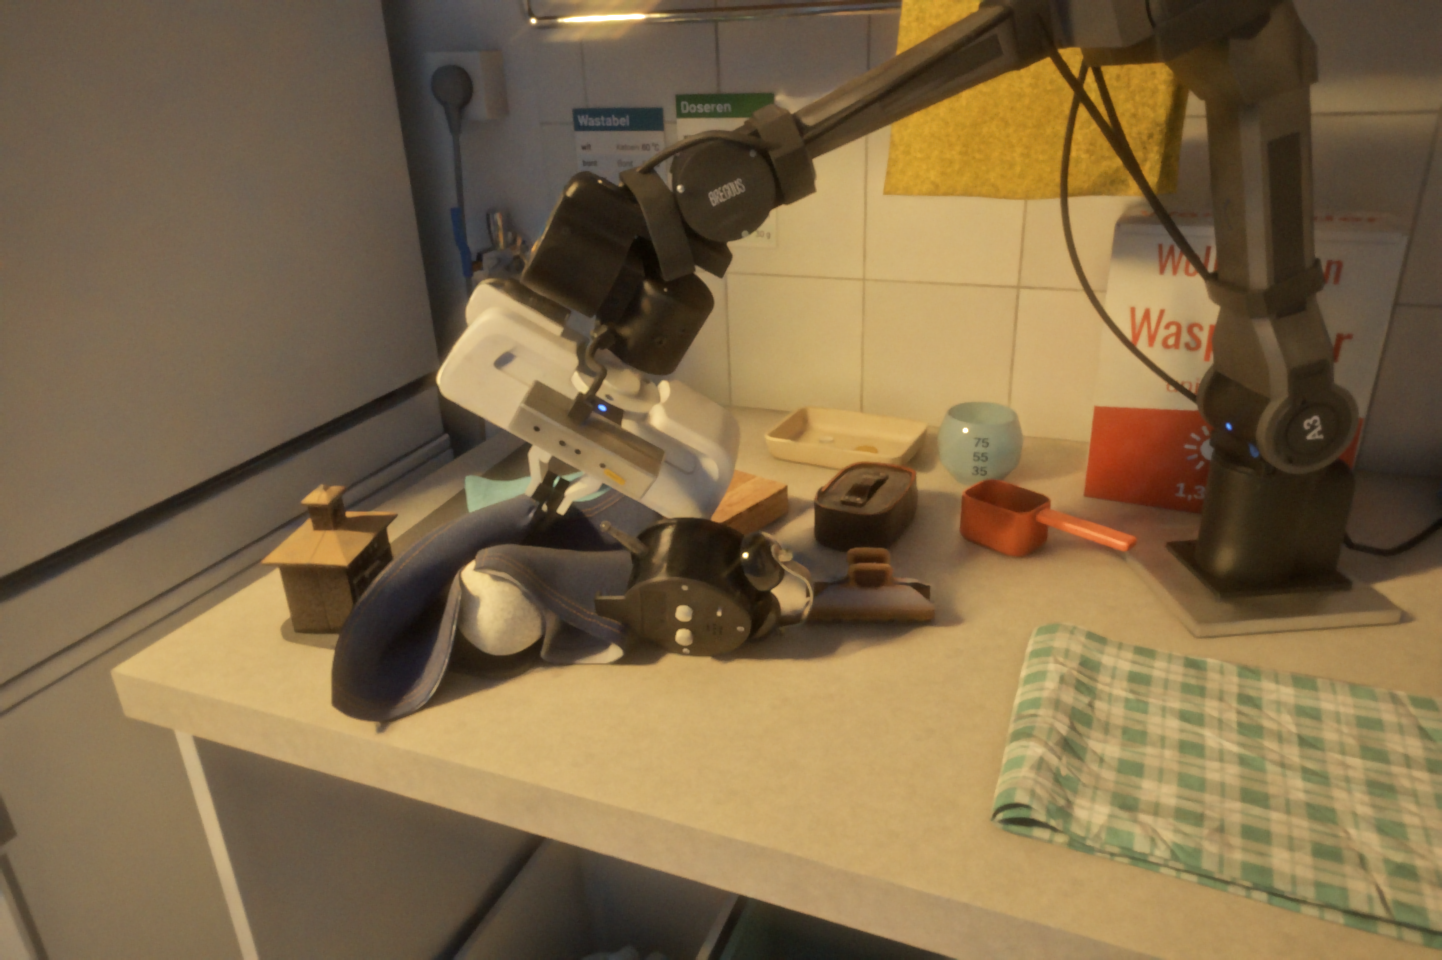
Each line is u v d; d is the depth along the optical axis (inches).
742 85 39.15
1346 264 29.00
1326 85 32.13
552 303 24.76
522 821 23.42
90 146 30.78
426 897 41.22
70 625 32.07
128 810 34.80
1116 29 21.63
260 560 38.84
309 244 39.00
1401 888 18.83
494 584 25.77
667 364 24.52
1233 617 26.99
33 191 29.42
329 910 35.95
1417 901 18.54
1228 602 27.68
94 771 33.44
